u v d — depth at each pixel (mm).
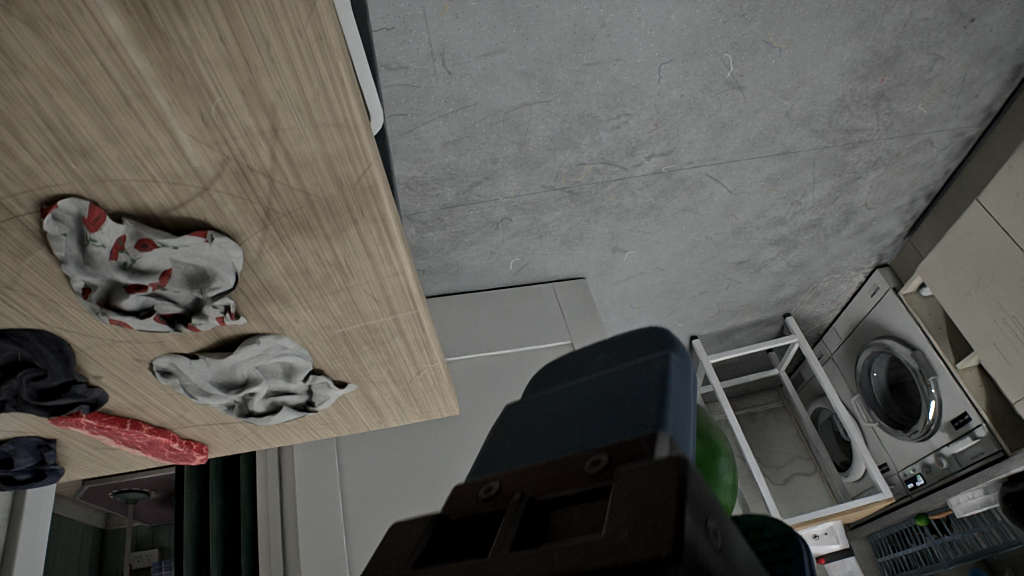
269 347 385
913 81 1452
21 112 215
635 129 1436
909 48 1354
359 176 282
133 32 200
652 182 1614
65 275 297
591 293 2043
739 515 162
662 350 124
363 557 1413
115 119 228
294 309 362
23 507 596
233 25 206
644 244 1856
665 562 64
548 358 1774
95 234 265
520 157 1447
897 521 2396
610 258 1887
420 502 1503
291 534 1467
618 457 92
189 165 255
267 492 1534
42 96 212
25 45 194
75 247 276
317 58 225
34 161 235
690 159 1563
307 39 217
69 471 505
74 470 505
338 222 306
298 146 259
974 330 1826
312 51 222
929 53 1378
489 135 1370
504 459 112
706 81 1344
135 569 2879
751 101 1422
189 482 1792
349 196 292
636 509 74
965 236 1783
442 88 1235
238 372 398
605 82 1299
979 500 1960
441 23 1107
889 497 2007
